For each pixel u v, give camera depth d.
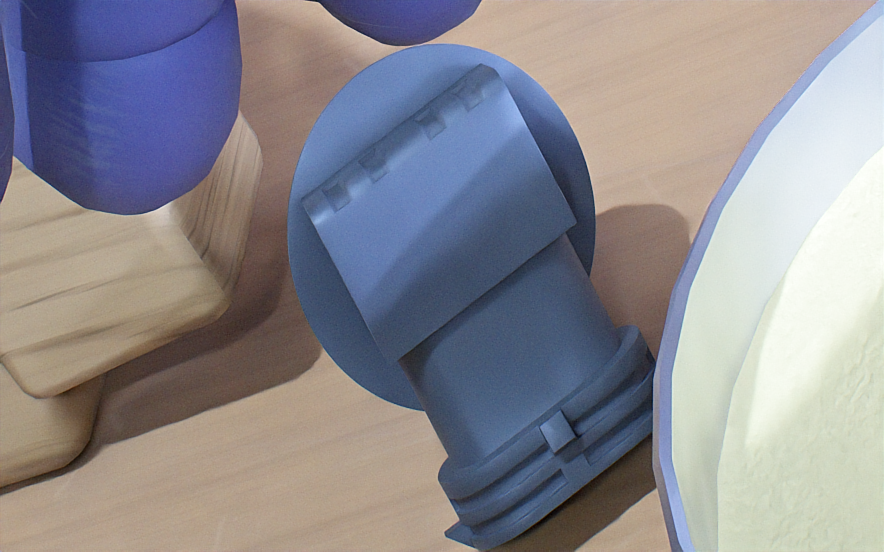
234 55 0.142
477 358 0.238
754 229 0.204
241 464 0.275
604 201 0.277
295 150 0.313
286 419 0.277
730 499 0.193
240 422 0.280
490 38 0.310
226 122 0.142
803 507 0.190
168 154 0.139
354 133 0.248
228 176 0.278
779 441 0.196
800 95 0.206
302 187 0.248
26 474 0.289
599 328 0.241
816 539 0.187
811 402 0.197
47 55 0.137
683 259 0.264
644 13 0.298
